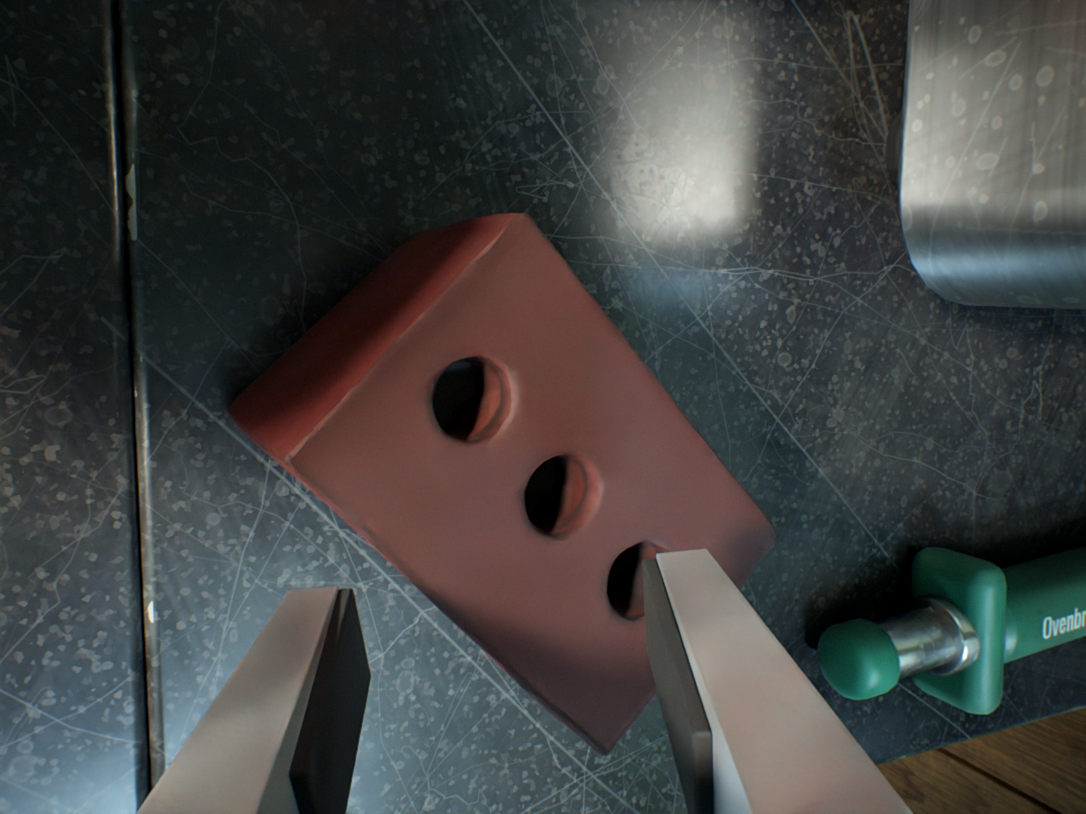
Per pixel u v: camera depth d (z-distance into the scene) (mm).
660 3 191
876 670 212
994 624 224
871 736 246
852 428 229
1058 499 267
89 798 163
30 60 145
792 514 224
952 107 174
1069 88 153
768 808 72
